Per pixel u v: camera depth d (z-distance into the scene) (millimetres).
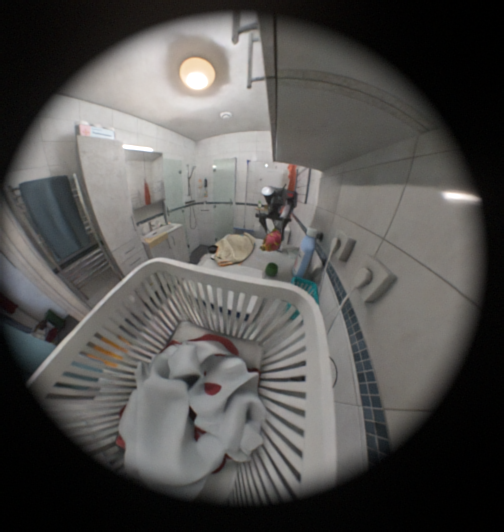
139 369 100
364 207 177
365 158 120
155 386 69
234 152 1360
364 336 116
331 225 395
